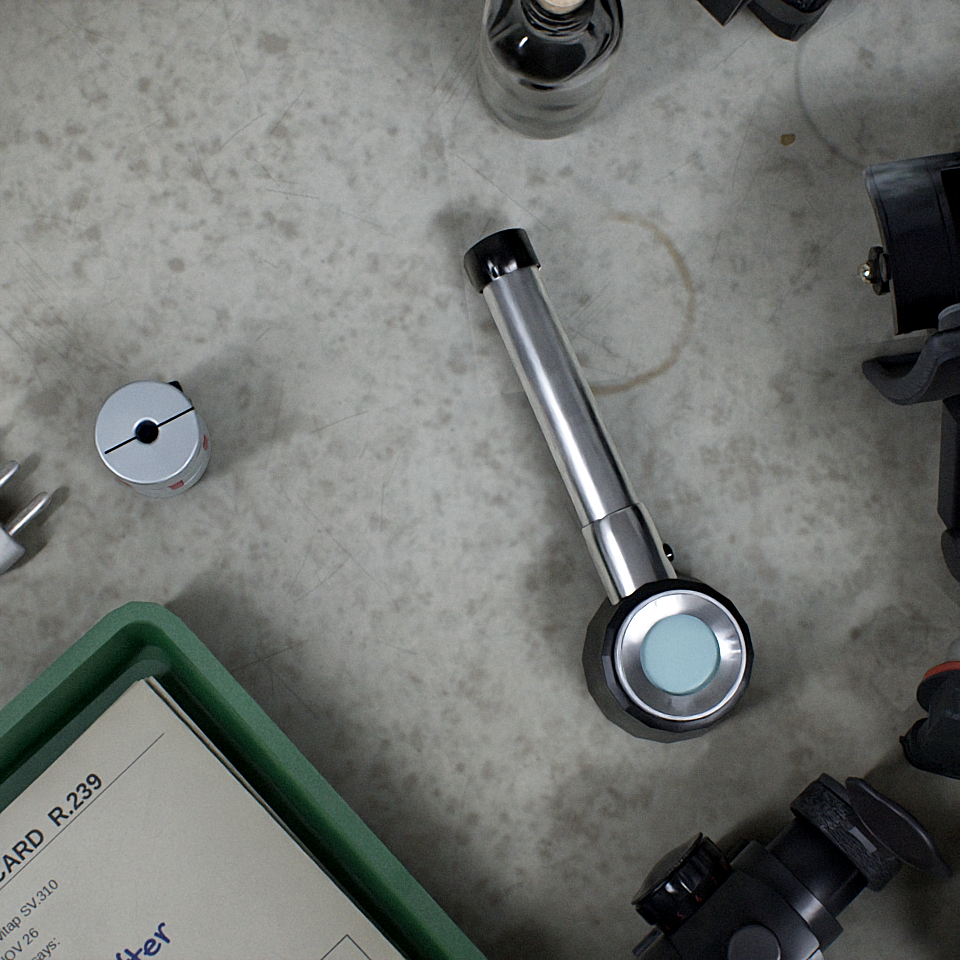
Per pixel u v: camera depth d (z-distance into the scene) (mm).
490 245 691
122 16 716
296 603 700
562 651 701
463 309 711
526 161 716
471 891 693
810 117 720
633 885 695
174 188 712
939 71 723
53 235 709
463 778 697
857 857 650
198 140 713
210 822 681
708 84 720
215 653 698
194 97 715
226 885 680
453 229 713
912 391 658
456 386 708
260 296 709
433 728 698
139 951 677
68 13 716
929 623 706
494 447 707
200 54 716
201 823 681
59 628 697
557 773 698
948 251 657
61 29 715
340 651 699
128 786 682
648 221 715
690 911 651
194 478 693
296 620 700
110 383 705
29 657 696
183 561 700
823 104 721
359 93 716
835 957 695
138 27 716
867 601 706
